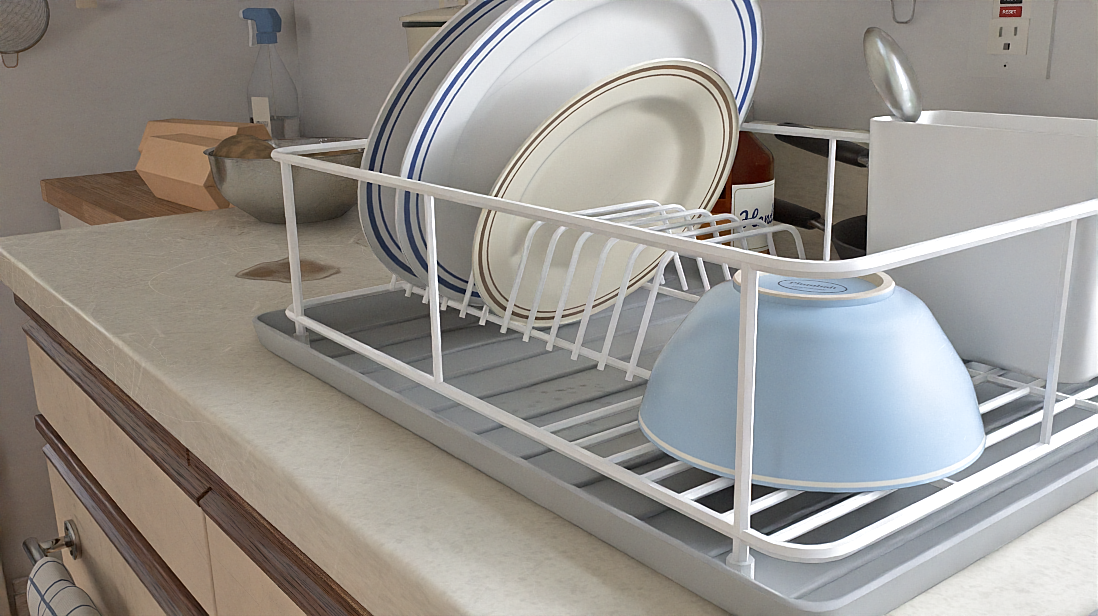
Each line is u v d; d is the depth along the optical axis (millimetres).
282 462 509
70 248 1004
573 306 686
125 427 809
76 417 962
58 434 1063
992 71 875
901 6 937
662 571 392
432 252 508
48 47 1694
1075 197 476
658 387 451
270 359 663
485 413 493
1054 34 834
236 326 736
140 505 825
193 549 724
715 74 606
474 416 548
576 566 407
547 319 677
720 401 417
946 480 408
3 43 1612
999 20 860
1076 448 487
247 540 626
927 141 529
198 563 721
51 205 1746
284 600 591
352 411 573
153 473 774
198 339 708
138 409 754
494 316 642
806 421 400
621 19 594
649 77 576
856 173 986
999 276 514
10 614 1816
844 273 329
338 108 1858
